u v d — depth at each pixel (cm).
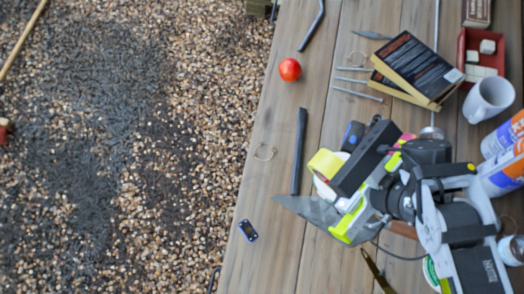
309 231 97.2
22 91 204.7
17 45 208.7
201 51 215.2
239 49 216.2
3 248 179.1
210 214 187.0
